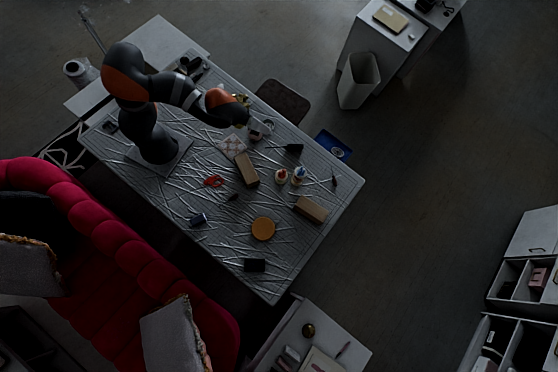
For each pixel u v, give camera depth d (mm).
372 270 2679
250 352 2354
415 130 3212
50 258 1728
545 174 3247
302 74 3254
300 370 1678
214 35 3268
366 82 3010
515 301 2361
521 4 4082
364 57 2877
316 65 3316
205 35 3253
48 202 1827
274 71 3219
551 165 3295
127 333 1963
